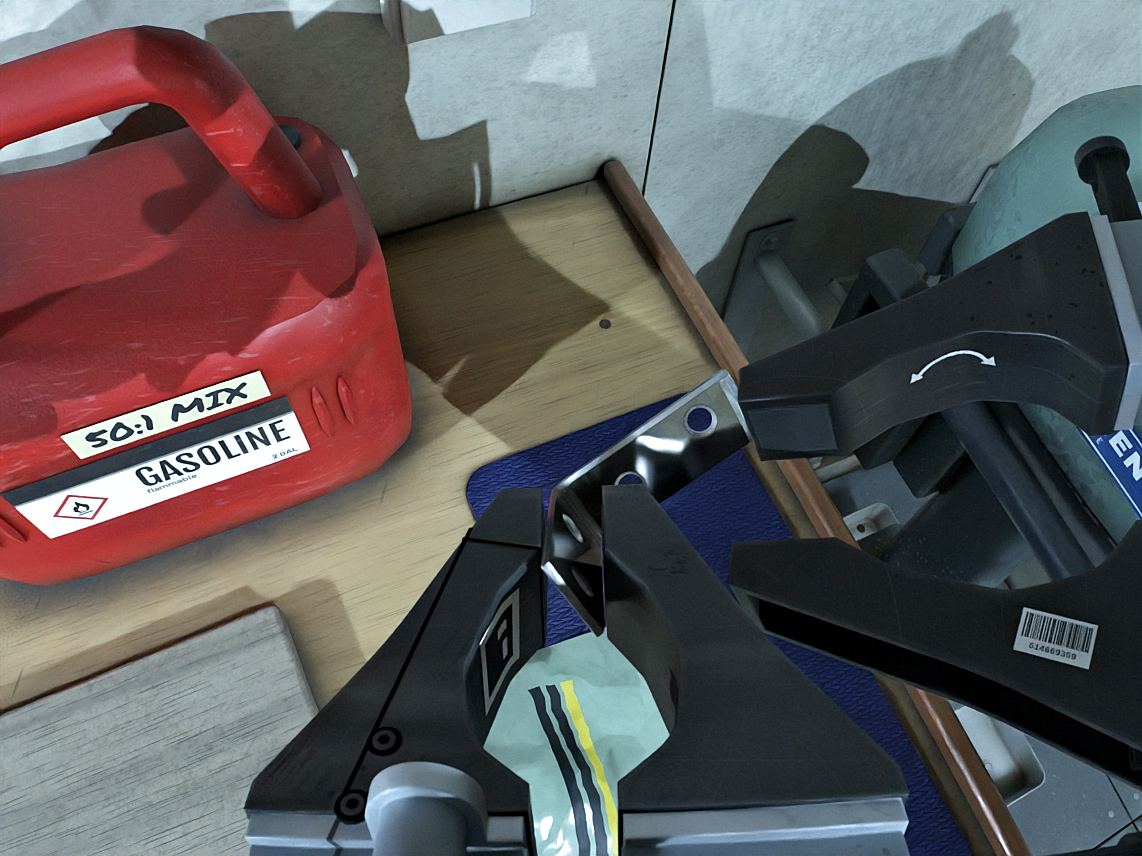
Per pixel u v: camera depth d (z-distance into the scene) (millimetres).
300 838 116
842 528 486
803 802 117
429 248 594
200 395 364
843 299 827
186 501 435
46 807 389
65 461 363
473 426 526
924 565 926
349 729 131
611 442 522
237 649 435
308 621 462
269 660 433
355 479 494
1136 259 165
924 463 834
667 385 547
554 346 558
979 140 798
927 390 183
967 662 136
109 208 378
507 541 168
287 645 438
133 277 360
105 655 446
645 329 568
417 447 518
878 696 453
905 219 873
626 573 162
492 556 165
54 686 436
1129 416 165
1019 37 681
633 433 201
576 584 166
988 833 414
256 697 423
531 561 165
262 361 367
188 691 423
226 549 480
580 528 198
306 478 461
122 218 376
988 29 658
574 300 577
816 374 177
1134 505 488
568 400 538
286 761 126
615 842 410
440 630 149
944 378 180
